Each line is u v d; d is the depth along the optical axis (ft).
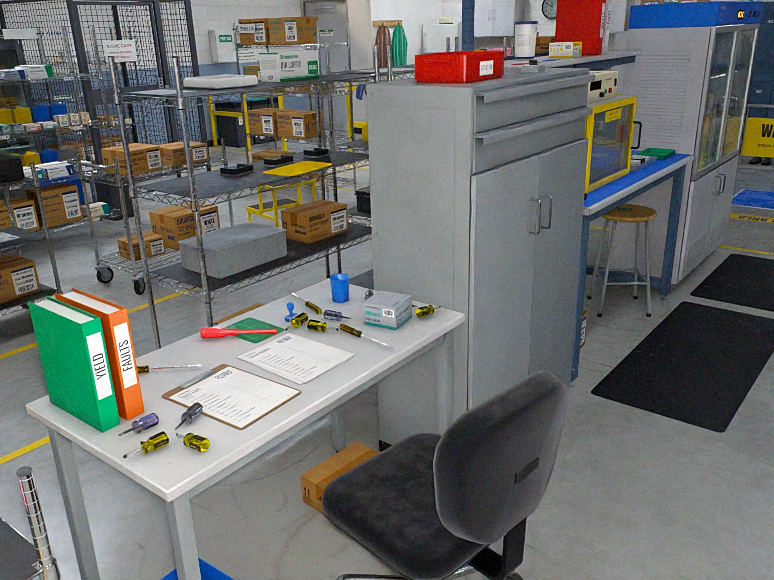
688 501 8.483
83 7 29.152
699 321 13.368
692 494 8.605
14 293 13.751
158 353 7.038
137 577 7.569
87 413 5.736
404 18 37.756
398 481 6.464
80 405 5.776
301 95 22.718
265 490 8.909
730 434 9.808
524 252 8.648
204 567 7.373
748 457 9.292
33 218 19.052
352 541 7.982
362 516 6.004
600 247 14.134
